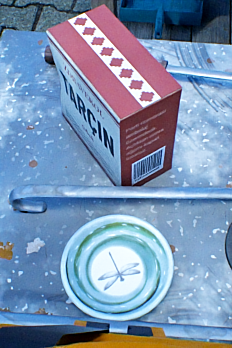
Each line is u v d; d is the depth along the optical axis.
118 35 0.411
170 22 1.456
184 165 0.483
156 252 0.420
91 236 0.430
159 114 0.390
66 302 0.413
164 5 1.499
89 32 0.414
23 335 0.093
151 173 0.463
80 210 0.460
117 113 0.367
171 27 1.452
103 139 0.426
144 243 0.428
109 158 0.439
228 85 0.537
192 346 0.141
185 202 0.461
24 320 0.373
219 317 0.404
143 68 0.390
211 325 0.400
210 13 1.480
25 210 0.452
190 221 0.451
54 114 0.521
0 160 0.492
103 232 0.433
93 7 1.031
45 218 0.456
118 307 0.397
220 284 0.418
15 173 0.483
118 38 0.409
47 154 0.494
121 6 1.442
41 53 0.570
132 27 1.457
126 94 0.376
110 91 0.378
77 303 0.388
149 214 0.455
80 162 0.488
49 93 0.537
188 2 1.503
